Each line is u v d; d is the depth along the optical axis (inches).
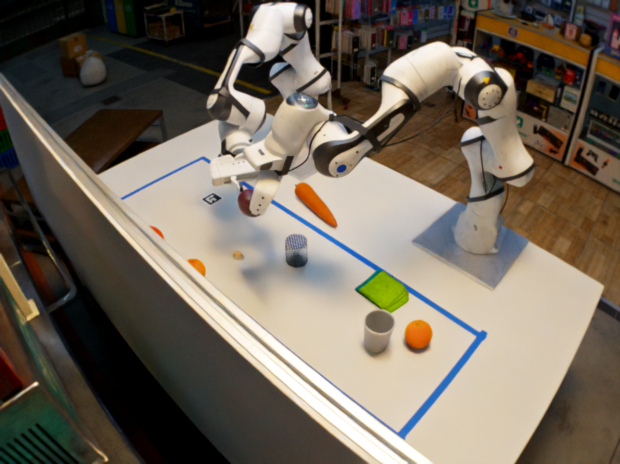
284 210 62.75
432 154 131.77
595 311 83.16
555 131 126.60
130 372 74.99
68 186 28.27
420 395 40.64
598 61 102.81
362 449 13.18
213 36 241.89
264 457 23.40
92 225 27.12
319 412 14.23
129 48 237.52
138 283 23.91
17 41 264.09
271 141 39.21
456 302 49.52
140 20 250.42
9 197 88.43
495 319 47.35
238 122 49.12
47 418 21.65
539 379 40.82
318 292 51.15
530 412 38.01
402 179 68.63
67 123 158.19
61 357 35.21
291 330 47.07
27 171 52.15
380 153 131.66
